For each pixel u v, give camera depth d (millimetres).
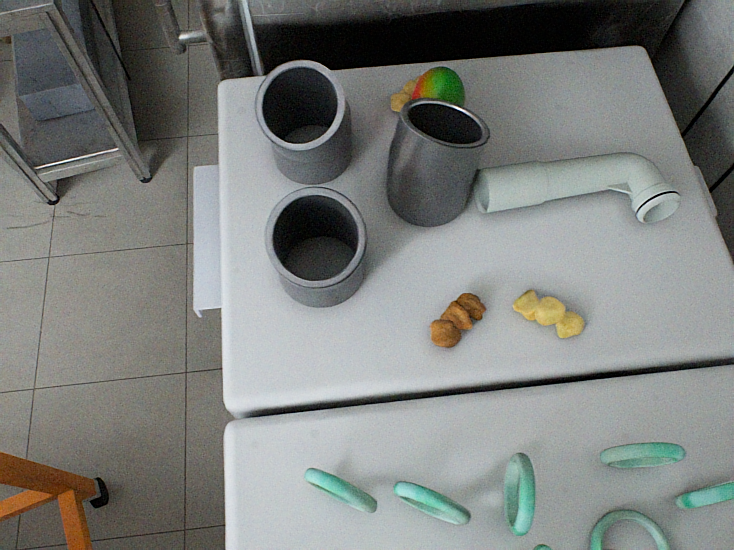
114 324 1594
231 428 580
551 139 718
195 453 1458
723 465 565
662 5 790
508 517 530
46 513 1403
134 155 1655
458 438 574
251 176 696
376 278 643
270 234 544
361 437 575
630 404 588
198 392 1520
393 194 648
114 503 1412
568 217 674
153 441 1470
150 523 1394
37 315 1604
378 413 584
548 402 589
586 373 615
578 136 720
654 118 732
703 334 618
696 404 588
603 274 645
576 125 727
